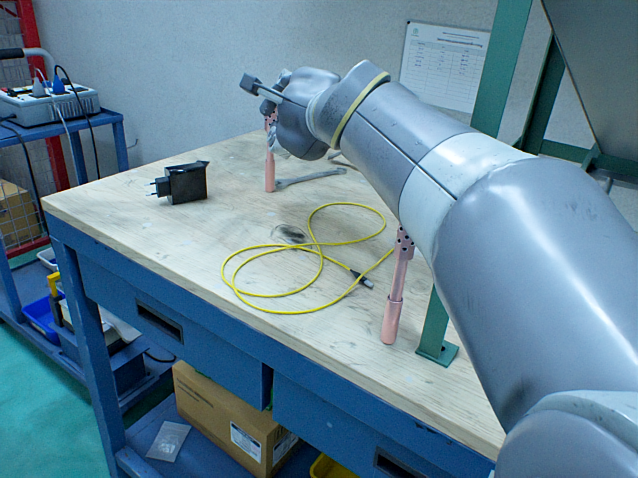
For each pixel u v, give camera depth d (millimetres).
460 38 888
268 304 577
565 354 147
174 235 702
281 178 919
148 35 1371
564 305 155
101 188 822
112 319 1170
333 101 420
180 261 644
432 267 215
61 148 1824
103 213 745
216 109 1327
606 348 141
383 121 327
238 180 895
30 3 1568
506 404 164
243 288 601
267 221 762
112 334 1181
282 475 1062
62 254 809
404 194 262
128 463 1058
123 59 1476
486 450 435
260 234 724
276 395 608
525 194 186
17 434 1274
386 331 521
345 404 526
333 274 644
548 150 620
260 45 1158
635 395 128
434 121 288
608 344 142
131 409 1373
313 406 572
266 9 1109
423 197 238
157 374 1302
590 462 117
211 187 859
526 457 140
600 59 364
